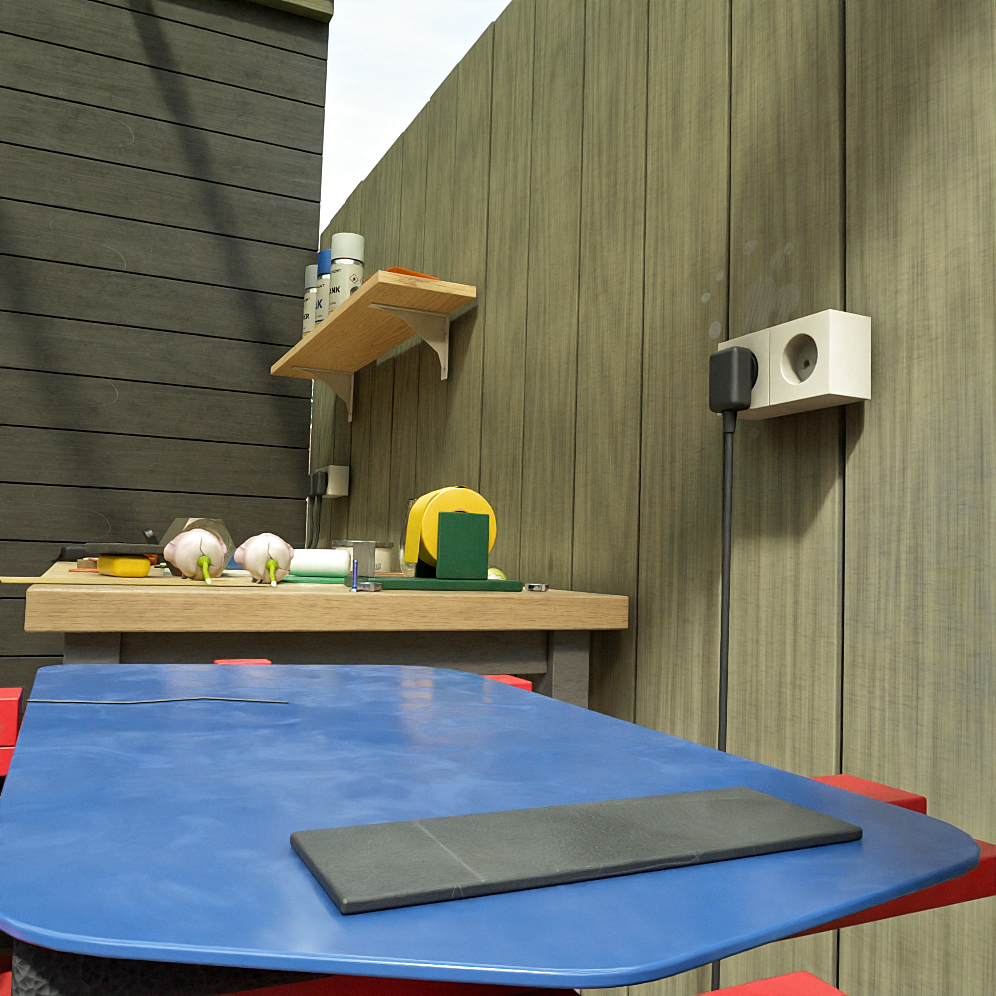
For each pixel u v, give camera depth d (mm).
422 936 142
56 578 888
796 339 714
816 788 245
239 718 323
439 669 484
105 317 2187
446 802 221
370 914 150
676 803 215
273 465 2348
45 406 2123
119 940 137
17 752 258
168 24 2277
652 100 1001
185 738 286
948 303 643
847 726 707
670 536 929
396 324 1575
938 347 649
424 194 1679
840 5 754
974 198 628
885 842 198
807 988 131
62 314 2146
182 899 153
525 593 951
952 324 639
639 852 178
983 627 605
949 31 652
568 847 179
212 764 252
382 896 152
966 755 611
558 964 133
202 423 2276
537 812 204
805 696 747
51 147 2149
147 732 293
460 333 1477
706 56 915
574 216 1151
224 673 441
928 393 655
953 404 635
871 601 692
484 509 1000
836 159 746
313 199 2422
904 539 668
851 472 717
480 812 213
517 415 1272
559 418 1159
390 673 461
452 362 1502
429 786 236
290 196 2396
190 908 150
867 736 688
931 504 648
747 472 827
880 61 710
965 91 638
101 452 2172
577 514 1105
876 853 190
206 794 221
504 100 1371
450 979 132
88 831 188
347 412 2077
